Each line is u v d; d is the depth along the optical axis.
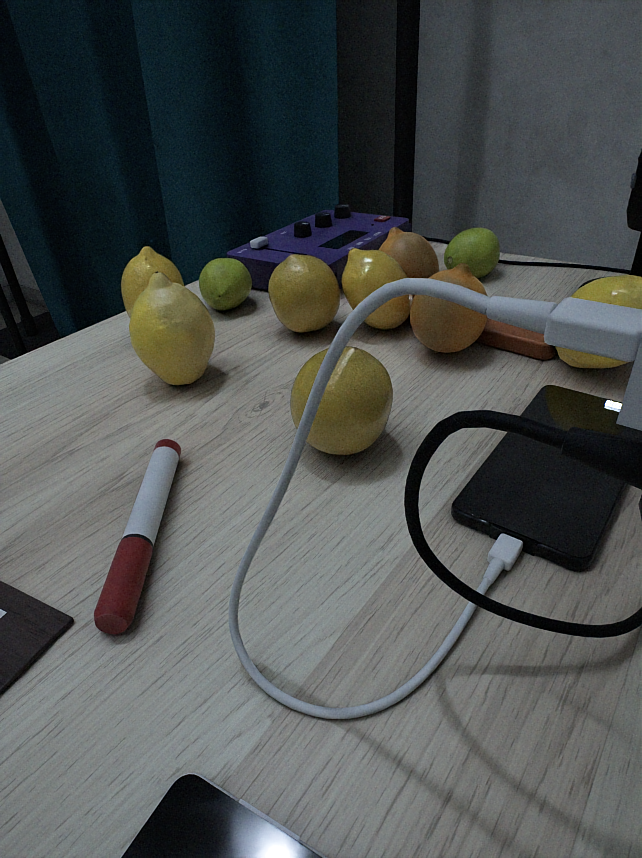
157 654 0.252
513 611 0.225
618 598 0.263
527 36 1.020
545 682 0.231
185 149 1.226
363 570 0.285
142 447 0.385
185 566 0.294
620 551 0.286
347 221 0.705
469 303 0.126
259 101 1.217
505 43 1.046
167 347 0.411
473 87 1.114
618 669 0.234
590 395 0.391
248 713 0.227
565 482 0.318
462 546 0.295
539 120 1.074
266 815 0.189
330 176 1.190
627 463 0.131
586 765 0.204
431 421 0.392
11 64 1.649
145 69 1.255
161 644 0.256
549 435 0.143
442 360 0.465
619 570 0.276
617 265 1.116
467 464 0.351
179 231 1.440
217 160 1.239
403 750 0.212
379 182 1.336
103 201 1.571
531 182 1.136
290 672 0.241
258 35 1.133
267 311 0.571
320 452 0.369
